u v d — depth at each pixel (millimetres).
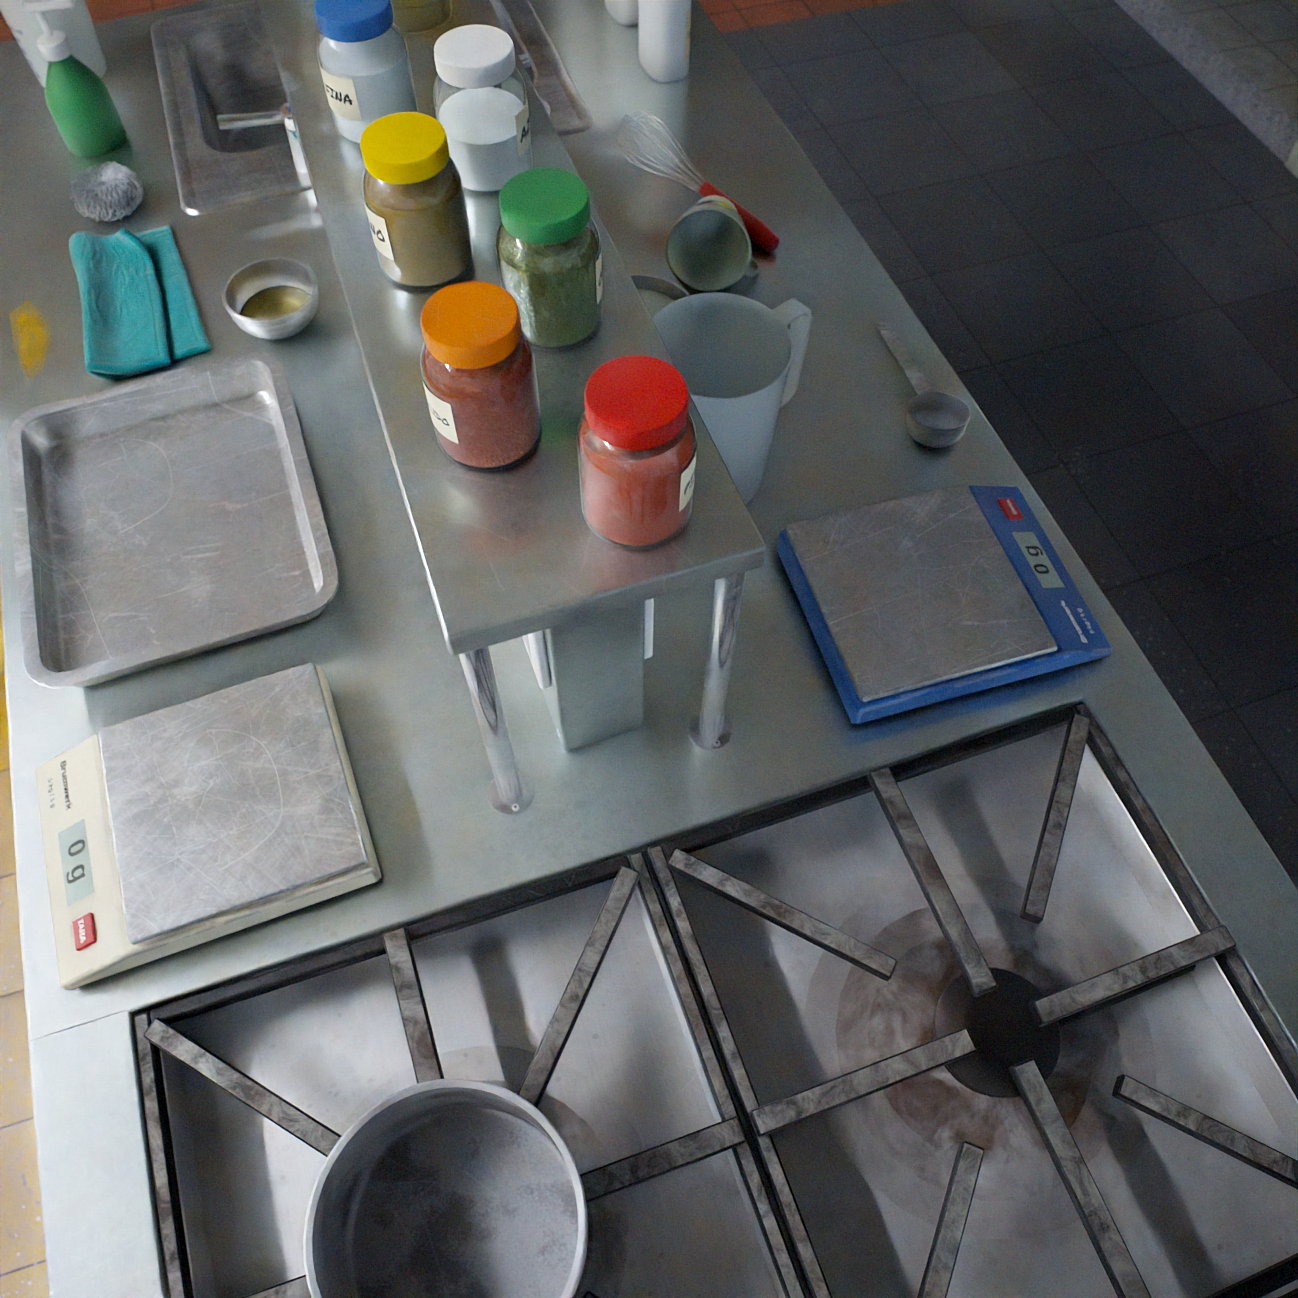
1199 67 2939
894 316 1135
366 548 979
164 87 1336
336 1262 651
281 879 775
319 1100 793
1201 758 878
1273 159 2730
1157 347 2374
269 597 949
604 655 765
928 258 2515
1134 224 2588
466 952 850
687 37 1306
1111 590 2043
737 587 690
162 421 1052
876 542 929
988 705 901
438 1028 820
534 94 883
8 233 1201
